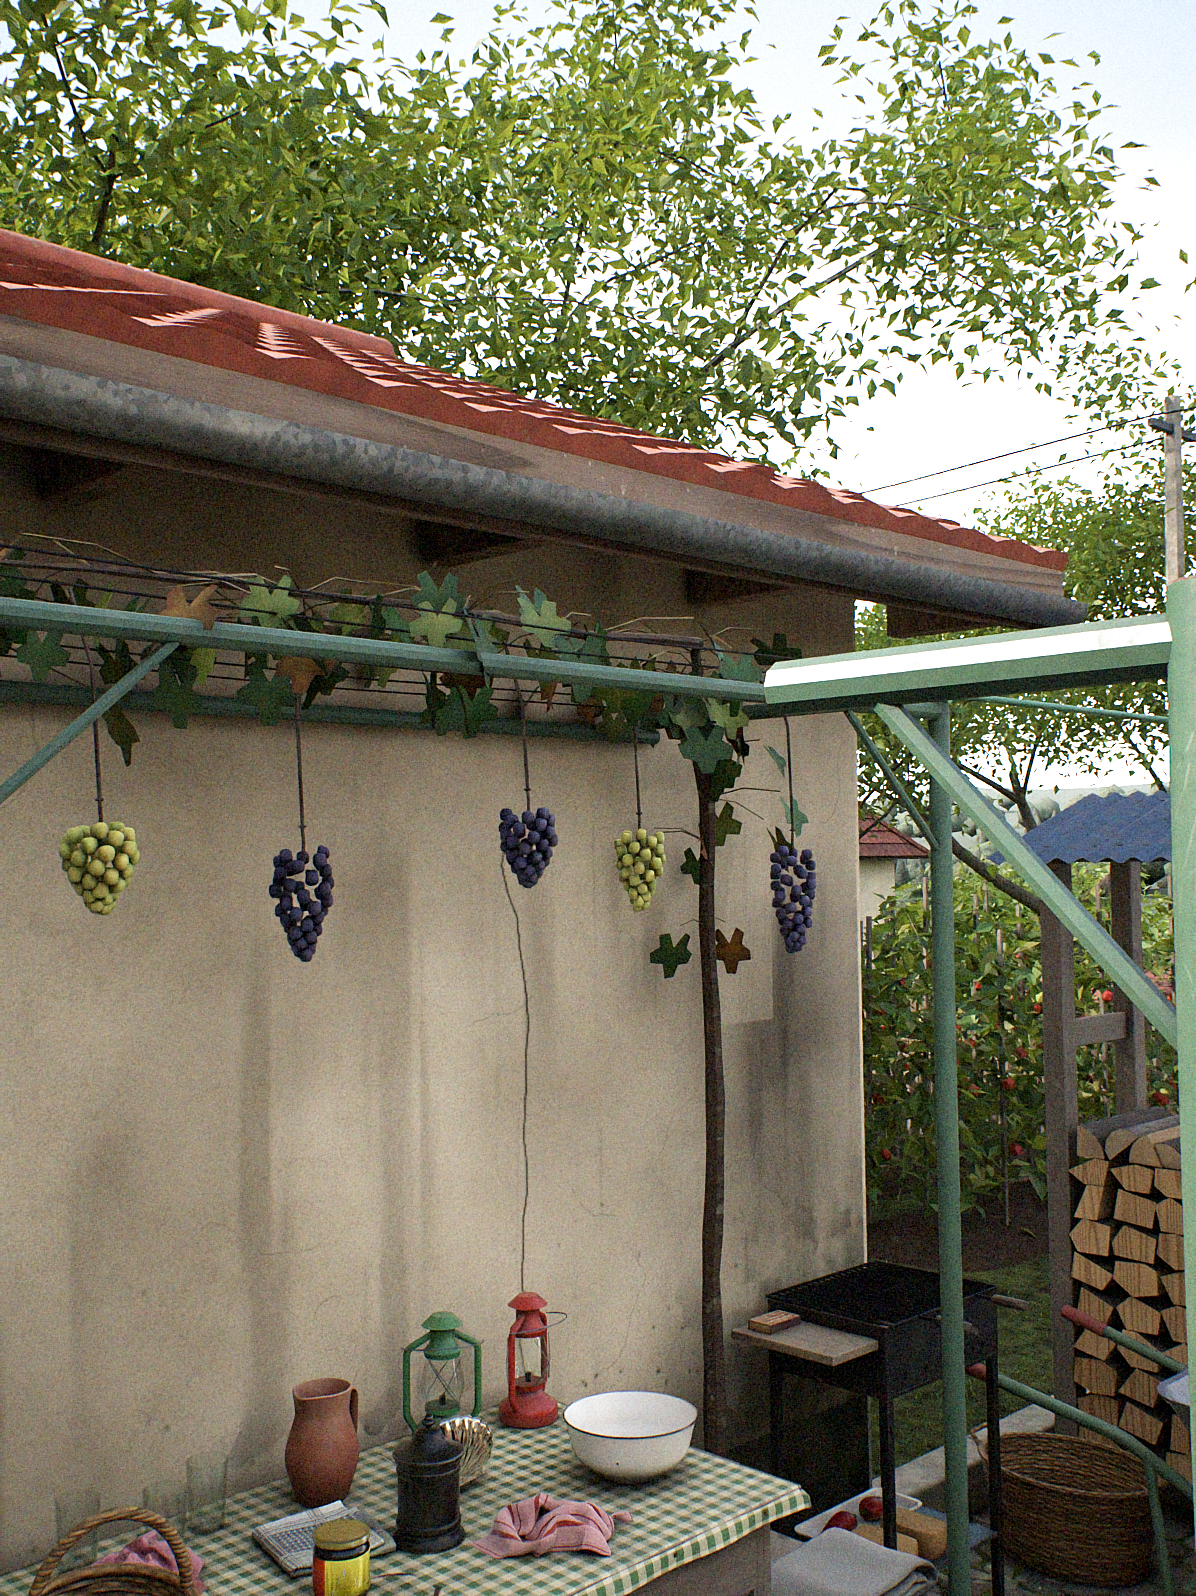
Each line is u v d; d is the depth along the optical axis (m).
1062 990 4.640
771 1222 3.909
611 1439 2.734
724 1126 3.596
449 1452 2.566
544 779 3.420
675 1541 2.563
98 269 5.404
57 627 1.804
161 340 2.328
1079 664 0.815
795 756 4.042
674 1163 3.669
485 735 3.305
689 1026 3.722
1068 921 0.827
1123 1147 4.496
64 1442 2.613
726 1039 3.814
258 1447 2.867
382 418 2.615
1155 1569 4.152
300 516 2.998
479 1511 2.690
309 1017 2.973
